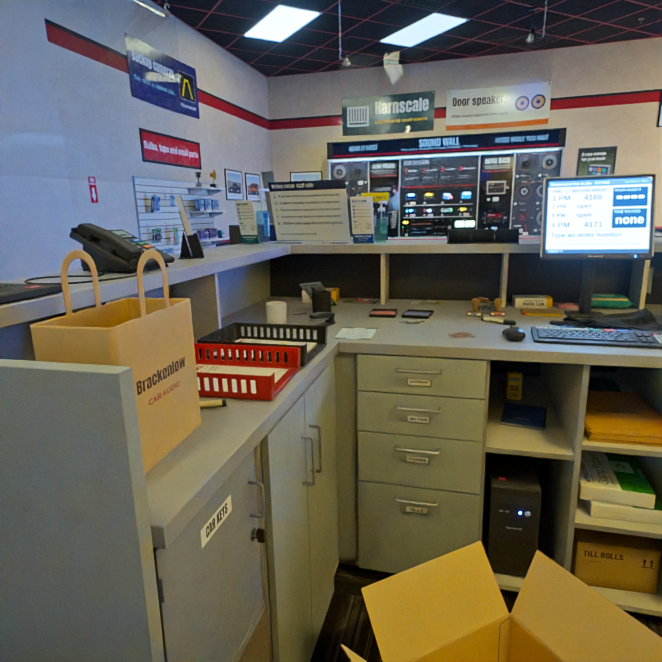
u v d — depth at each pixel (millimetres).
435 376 1680
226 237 7877
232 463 950
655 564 1741
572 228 1953
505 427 1865
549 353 1572
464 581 1394
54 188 4606
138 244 1517
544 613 1326
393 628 1276
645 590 1770
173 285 1793
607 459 1901
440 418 1710
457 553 1422
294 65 8501
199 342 1539
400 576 1339
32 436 715
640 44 7717
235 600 1050
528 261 2363
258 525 1155
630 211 1906
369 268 2554
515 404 2047
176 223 6470
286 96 9184
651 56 7718
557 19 6761
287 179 9533
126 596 742
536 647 1328
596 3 6281
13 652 833
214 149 7405
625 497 1697
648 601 1738
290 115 9245
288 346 1461
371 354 1728
